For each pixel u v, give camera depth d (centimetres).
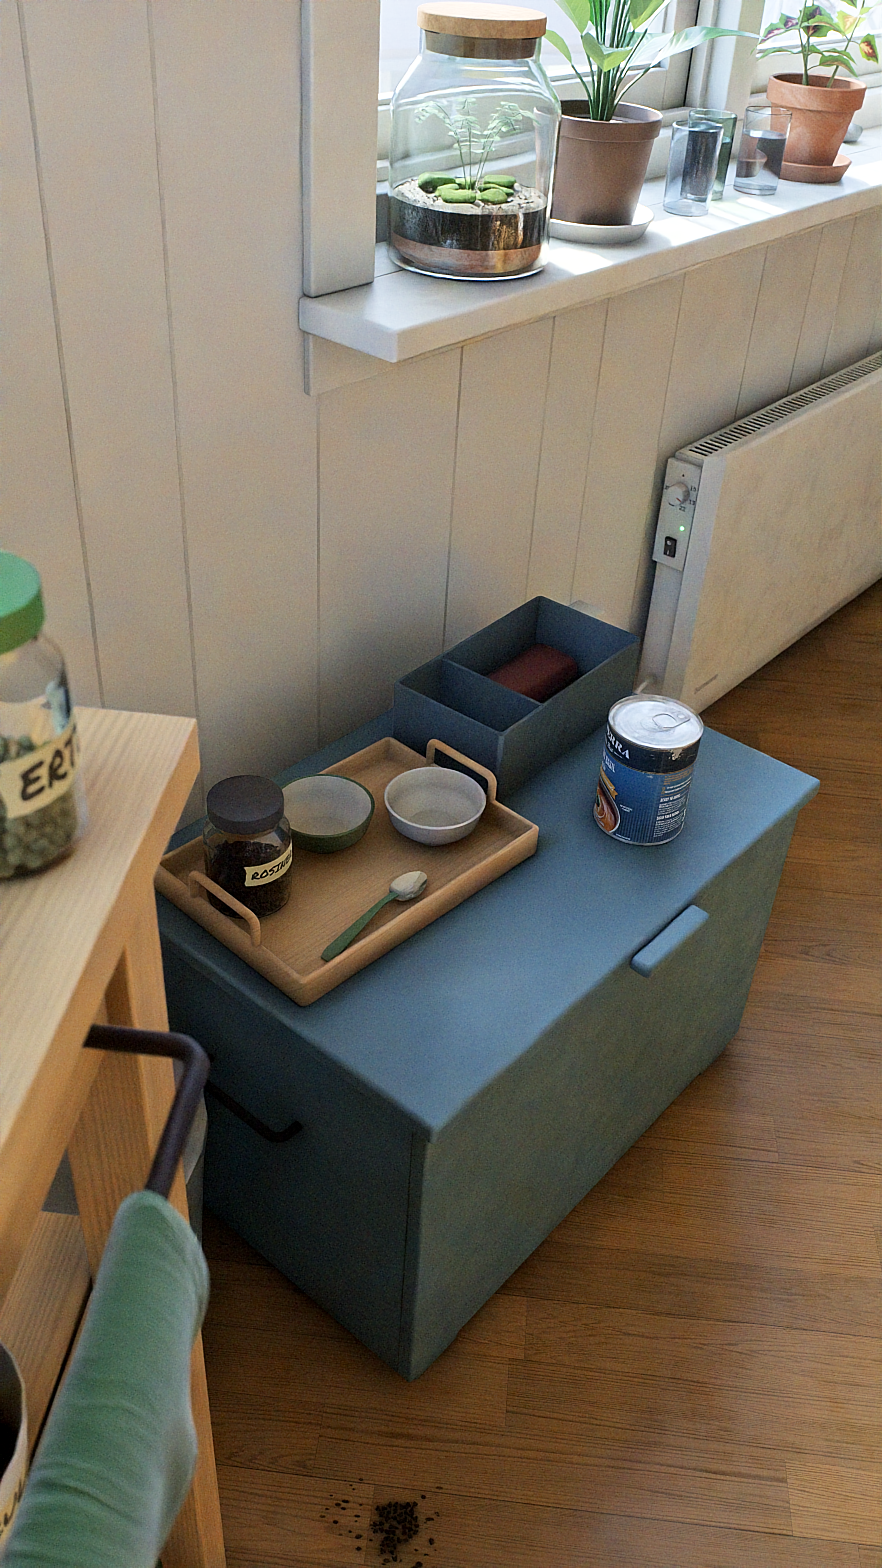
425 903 110.4
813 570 202.0
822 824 193.1
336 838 114.7
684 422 170.1
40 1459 38.0
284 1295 127.3
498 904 115.1
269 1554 108.3
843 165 156.2
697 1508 113.3
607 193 125.9
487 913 114.1
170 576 111.4
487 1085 99.0
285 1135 109.4
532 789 129.0
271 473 115.5
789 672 227.6
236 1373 120.7
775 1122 148.0
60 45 83.7
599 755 134.3
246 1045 110.7
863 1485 115.7
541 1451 116.5
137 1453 39.3
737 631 188.7
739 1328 127.3
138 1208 44.5
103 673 110.3
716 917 129.4
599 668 132.0
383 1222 108.2
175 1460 43.0
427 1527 110.8
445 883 116.1
